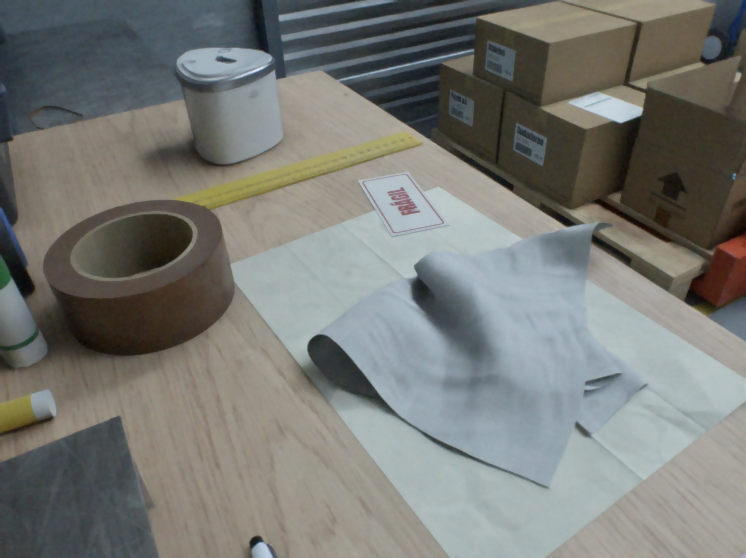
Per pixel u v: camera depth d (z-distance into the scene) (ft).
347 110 2.256
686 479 0.962
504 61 6.469
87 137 2.142
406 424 1.069
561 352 1.140
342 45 7.521
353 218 1.634
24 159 2.014
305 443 1.045
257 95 1.863
